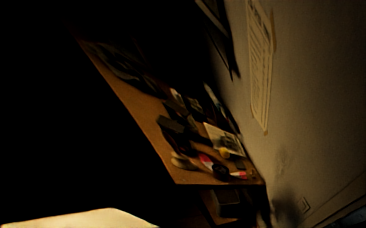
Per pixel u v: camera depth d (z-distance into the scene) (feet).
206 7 1.859
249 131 2.587
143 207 3.454
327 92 1.136
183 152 2.051
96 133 3.631
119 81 2.241
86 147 3.723
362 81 0.946
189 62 3.230
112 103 3.342
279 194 2.473
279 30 1.376
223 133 2.793
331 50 1.059
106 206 3.232
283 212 2.602
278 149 1.977
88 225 1.469
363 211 7.439
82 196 3.200
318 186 1.540
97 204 3.204
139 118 2.051
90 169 3.502
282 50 1.401
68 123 3.453
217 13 1.955
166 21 2.913
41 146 3.442
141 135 3.818
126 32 2.501
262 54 1.630
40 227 1.389
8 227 1.352
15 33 1.120
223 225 3.727
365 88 0.940
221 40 2.243
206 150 2.370
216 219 3.664
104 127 3.579
